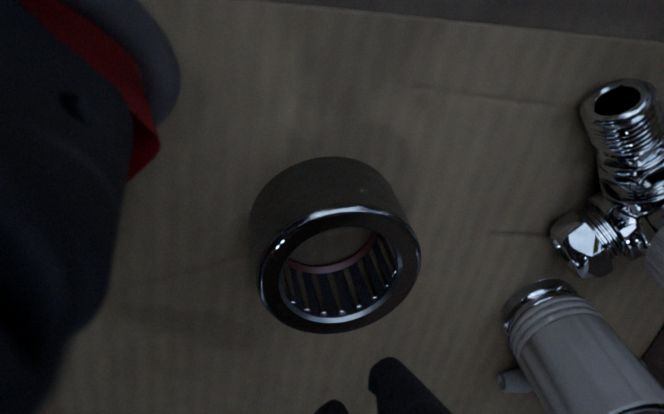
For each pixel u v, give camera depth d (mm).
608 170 183
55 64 56
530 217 211
